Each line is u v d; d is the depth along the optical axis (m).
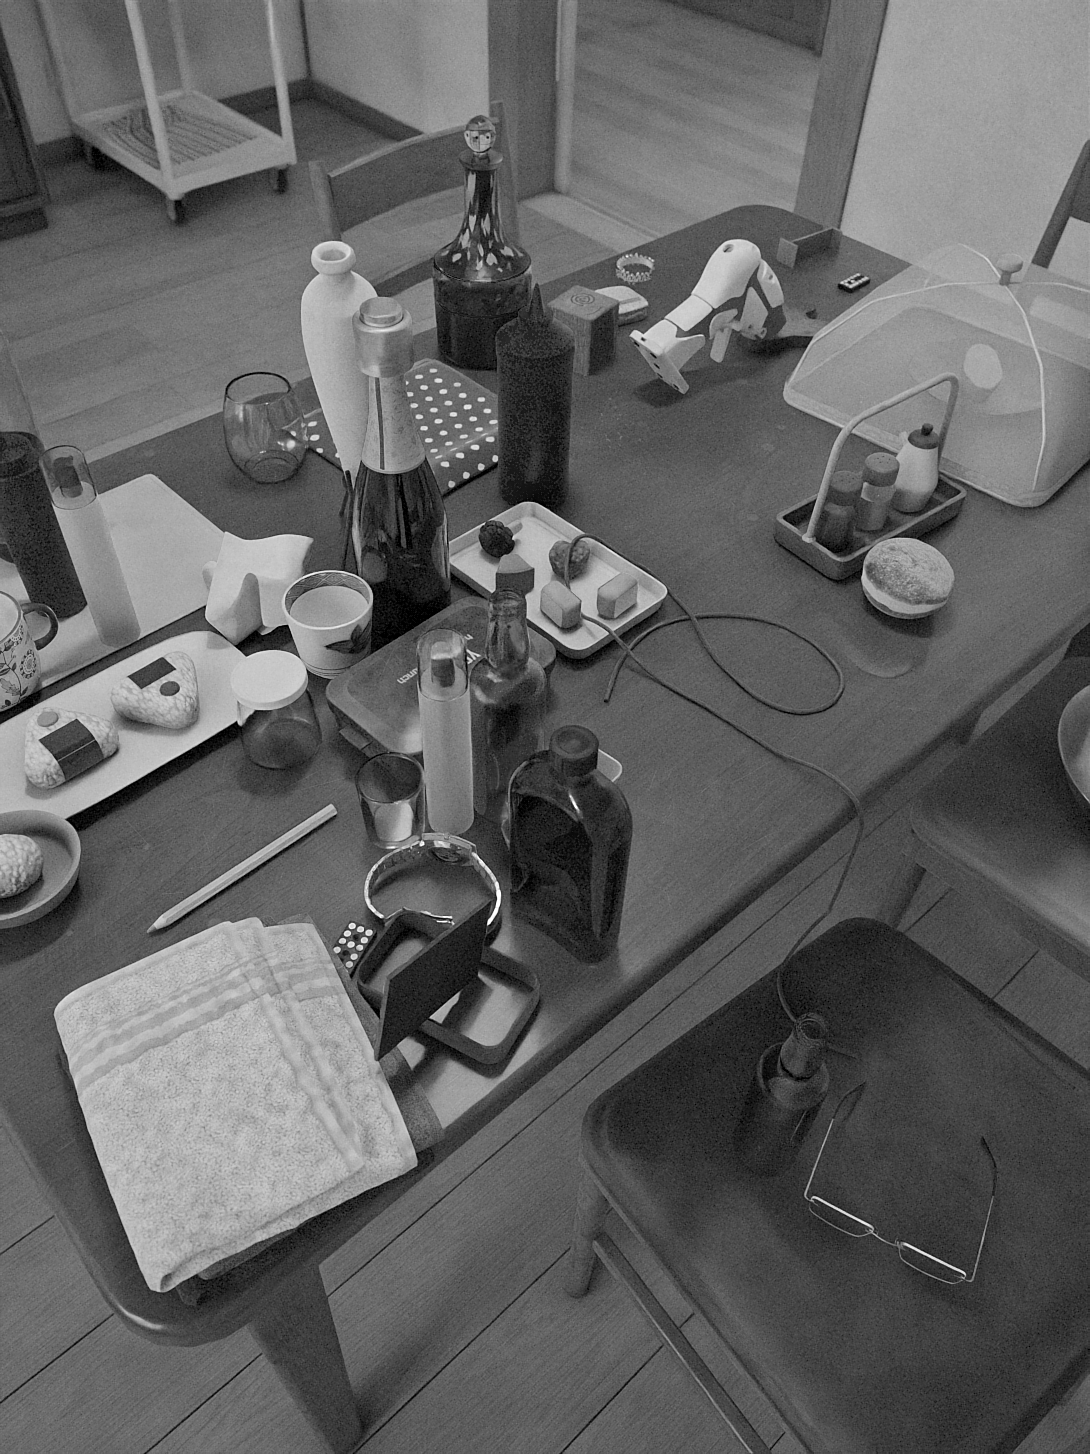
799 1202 1.017
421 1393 1.329
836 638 1.122
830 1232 1.000
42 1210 1.459
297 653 1.088
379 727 0.959
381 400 0.929
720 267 1.345
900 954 1.201
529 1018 0.832
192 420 2.704
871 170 2.637
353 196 1.795
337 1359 1.052
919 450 1.204
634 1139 1.058
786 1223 1.004
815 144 2.700
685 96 4.262
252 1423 1.305
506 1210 1.473
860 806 0.982
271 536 1.209
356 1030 0.790
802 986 1.171
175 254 3.285
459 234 1.376
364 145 3.868
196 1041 0.763
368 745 0.961
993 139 2.396
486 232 1.357
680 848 0.941
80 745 0.949
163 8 3.653
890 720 1.047
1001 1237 1.001
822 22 4.520
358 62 3.861
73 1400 1.317
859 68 2.529
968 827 1.321
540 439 1.185
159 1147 0.714
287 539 1.116
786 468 1.319
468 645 1.023
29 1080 0.791
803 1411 0.919
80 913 0.884
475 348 1.425
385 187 1.840
